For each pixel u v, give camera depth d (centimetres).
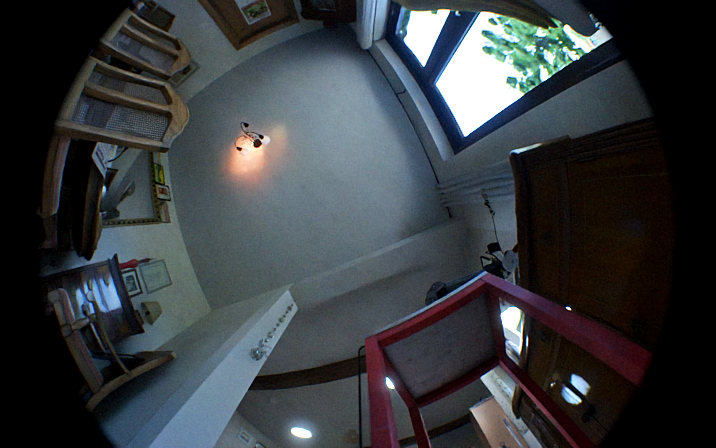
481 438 129.4
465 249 183.7
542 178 32.3
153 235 142.1
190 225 190.4
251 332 98.2
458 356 47.0
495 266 75.1
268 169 185.4
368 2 84.9
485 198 76.4
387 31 132.1
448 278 195.4
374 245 192.2
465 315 45.7
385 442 16.2
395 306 198.0
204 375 53.9
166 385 42.9
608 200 13.5
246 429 204.4
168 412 25.6
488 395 189.7
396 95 162.5
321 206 188.9
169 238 167.7
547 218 32.3
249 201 188.3
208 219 189.8
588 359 15.4
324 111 179.9
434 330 46.0
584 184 19.4
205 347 85.7
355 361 195.0
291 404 214.2
